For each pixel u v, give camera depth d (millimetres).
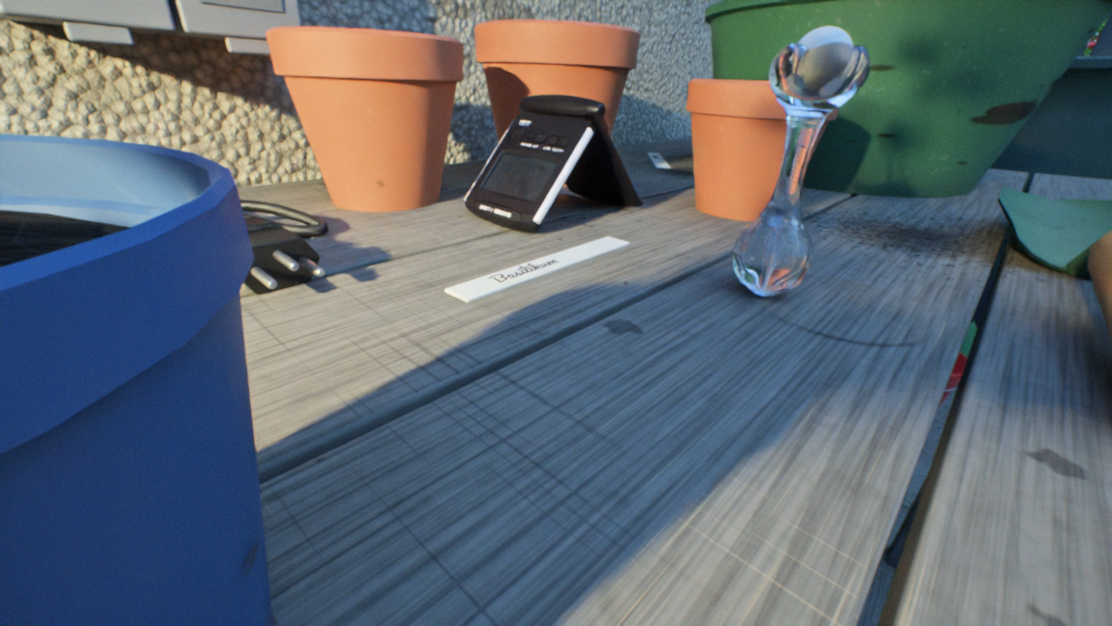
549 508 108
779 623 86
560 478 116
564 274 237
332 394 143
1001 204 307
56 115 310
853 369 166
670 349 174
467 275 231
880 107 406
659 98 773
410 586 90
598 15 618
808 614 88
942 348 182
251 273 197
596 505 109
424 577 92
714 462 123
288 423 130
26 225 52
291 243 205
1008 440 135
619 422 136
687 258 266
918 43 374
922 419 142
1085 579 97
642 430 133
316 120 299
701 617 87
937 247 303
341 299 202
